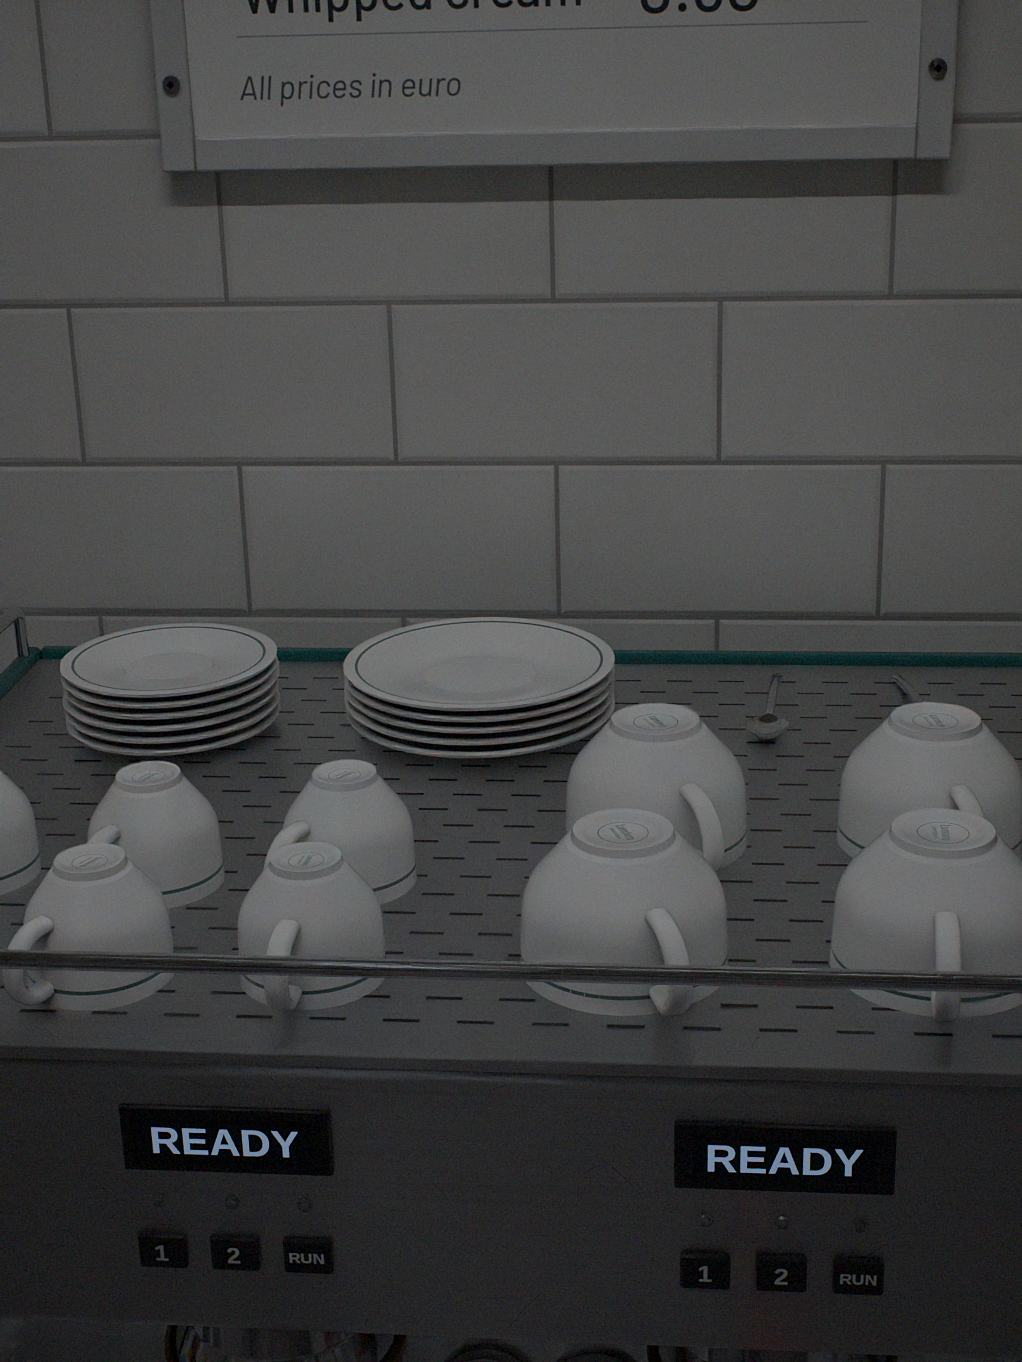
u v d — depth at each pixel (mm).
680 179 1147
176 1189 791
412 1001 800
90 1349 1005
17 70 1162
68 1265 809
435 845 941
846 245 1150
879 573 1216
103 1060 773
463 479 1221
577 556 1231
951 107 1107
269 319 1198
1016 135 1120
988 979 726
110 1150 787
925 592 1218
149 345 1211
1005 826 895
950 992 746
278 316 1197
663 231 1158
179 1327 883
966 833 797
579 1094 758
